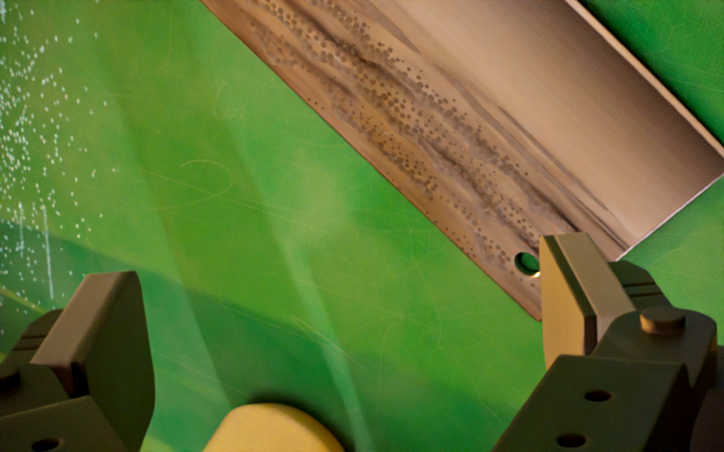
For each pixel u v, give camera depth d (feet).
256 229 1.627
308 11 1.338
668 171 1.223
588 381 0.368
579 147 1.259
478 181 1.351
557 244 0.563
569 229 1.324
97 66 1.625
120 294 0.538
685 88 1.172
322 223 1.551
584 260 0.539
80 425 0.361
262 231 1.622
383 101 1.356
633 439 0.330
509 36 1.228
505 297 1.448
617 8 1.165
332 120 1.410
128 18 1.542
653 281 0.546
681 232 1.264
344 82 1.369
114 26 1.564
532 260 1.394
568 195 1.299
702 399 0.418
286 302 1.675
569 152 1.268
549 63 1.222
